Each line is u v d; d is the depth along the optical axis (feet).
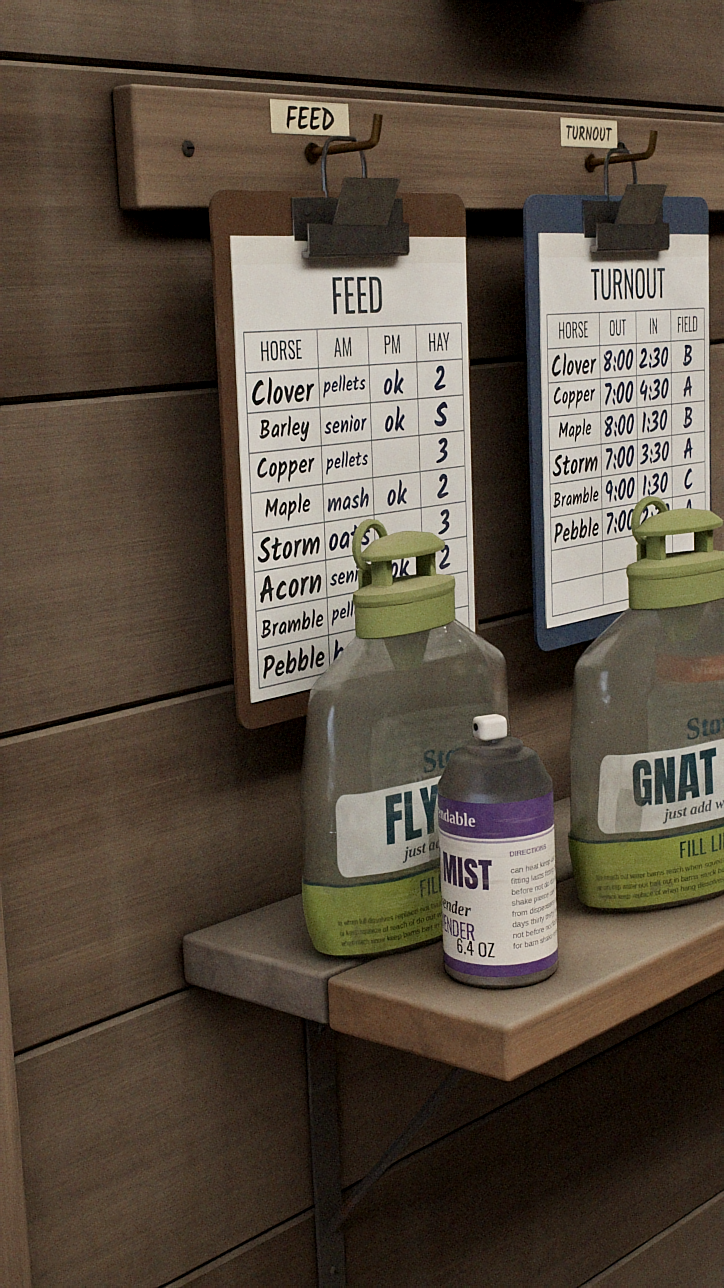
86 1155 3.842
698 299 4.906
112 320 3.715
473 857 3.537
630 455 4.744
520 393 4.669
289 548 3.894
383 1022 3.595
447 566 4.265
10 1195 3.545
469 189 4.360
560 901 4.077
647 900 3.954
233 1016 4.115
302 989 3.740
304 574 3.933
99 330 3.694
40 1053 3.735
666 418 4.846
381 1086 4.494
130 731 3.835
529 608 4.770
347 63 4.137
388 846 3.714
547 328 4.456
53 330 3.613
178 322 3.840
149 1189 3.976
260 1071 4.191
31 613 3.634
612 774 3.894
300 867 4.230
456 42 4.391
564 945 3.802
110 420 3.736
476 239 4.495
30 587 3.627
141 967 3.909
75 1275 3.847
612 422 4.677
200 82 3.831
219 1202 4.130
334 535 3.988
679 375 4.872
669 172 4.934
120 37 3.677
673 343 4.840
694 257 4.876
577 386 4.560
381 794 3.696
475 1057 3.452
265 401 3.809
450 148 4.301
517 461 4.682
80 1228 3.846
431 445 4.190
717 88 5.188
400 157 4.182
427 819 3.768
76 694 3.730
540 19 4.608
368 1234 4.502
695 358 4.919
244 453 3.779
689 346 4.894
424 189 4.248
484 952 3.562
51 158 3.577
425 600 3.815
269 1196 4.244
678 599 3.968
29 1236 3.751
